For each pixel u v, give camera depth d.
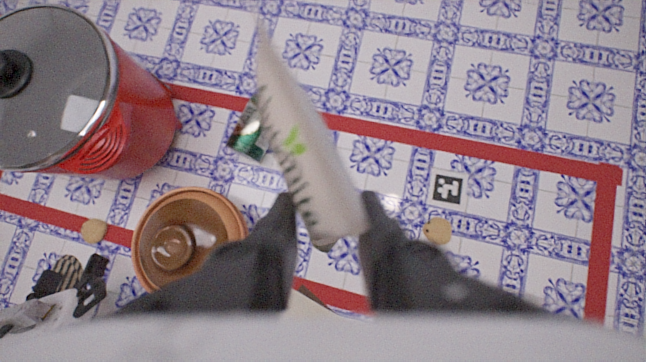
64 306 0.381
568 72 0.491
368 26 0.536
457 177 0.478
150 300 0.053
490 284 0.059
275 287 0.072
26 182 0.543
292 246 0.094
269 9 0.560
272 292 0.069
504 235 0.457
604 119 0.474
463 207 0.469
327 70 0.529
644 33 0.491
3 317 0.338
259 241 0.071
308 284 0.470
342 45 0.534
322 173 0.071
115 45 0.366
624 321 0.424
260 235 0.071
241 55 0.549
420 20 0.529
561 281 0.440
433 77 0.510
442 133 0.492
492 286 0.058
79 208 0.526
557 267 0.444
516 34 0.510
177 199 0.425
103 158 0.341
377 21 0.536
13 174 0.548
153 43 0.569
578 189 0.459
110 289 0.496
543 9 0.513
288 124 0.082
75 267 0.506
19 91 0.321
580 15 0.506
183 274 0.388
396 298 0.066
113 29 0.582
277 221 0.076
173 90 0.548
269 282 0.068
